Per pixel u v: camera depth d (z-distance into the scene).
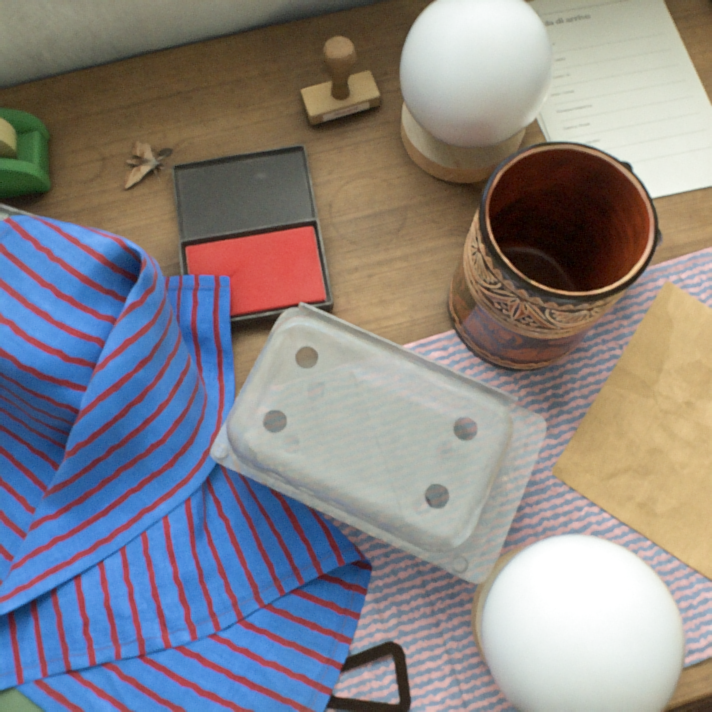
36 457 0.465
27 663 0.428
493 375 0.503
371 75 0.558
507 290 0.392
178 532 0.448
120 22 0.562
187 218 0.538
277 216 0.538
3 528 0.452
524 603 0.355
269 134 0.562
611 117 0.565
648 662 0.330
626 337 0.511
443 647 0.451
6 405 0.448
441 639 0.452
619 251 0.433
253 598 0.459
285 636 0.452
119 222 0.540
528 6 0.454
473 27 0.435
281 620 0.455
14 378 0.414
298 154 0.554
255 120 0.566
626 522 0.472
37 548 0.439
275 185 0.546
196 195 0.544
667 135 0.560
